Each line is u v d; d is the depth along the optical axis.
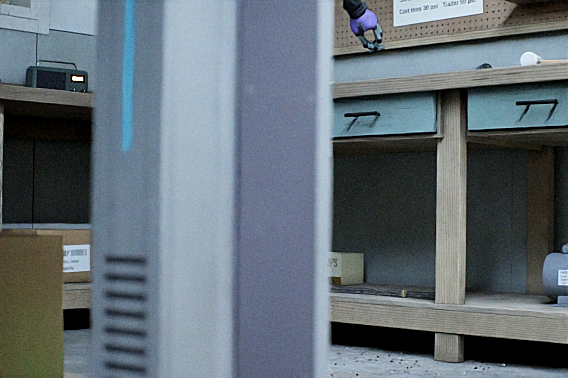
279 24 0.676
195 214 0.630
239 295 0.645
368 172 4.260
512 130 3.074
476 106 3.139
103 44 0.663
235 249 0.645
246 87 0.650
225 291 0.638
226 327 0.638
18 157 4.322
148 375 0.632
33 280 1.204
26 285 1.198
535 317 3.025
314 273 0.705
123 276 0.646
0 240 1.175
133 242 0.641
